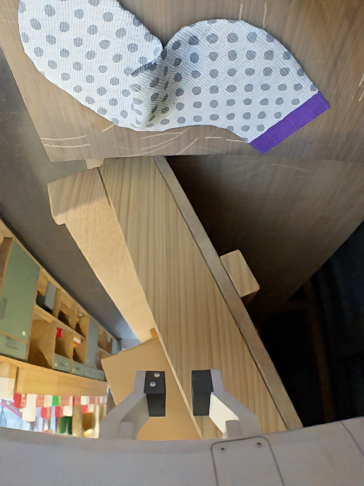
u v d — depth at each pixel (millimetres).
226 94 205
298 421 174
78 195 274
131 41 164
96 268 438
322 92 201
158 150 262
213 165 390
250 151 264
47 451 78
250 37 162
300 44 167
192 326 211
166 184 280
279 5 145
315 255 650
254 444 83
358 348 792
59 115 218
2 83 959
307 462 73
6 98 1024
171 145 257
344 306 964
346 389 882
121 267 469
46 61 170
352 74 183
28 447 78
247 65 182
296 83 193
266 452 79
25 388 1810
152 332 883
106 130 237
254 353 201
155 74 165
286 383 1491
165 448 83
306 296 1099
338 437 80
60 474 71
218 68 185
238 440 85
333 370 933
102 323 4411
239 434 94
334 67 180
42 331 2522
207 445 84
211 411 121
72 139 243
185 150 263
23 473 70
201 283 229
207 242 248
